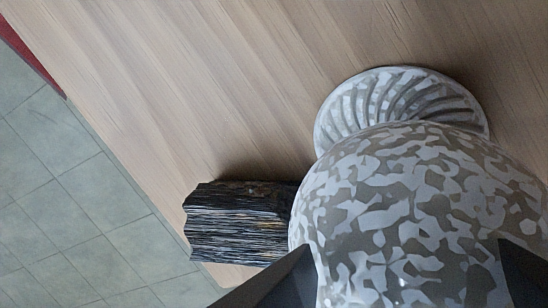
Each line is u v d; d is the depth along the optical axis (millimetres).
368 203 92
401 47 157
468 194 86
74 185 1594
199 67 186
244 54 177
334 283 92
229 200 171
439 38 151
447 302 78
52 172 1599
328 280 94
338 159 109
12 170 1665
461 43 150
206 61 184
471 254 80
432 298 79
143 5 181
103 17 189
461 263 79
